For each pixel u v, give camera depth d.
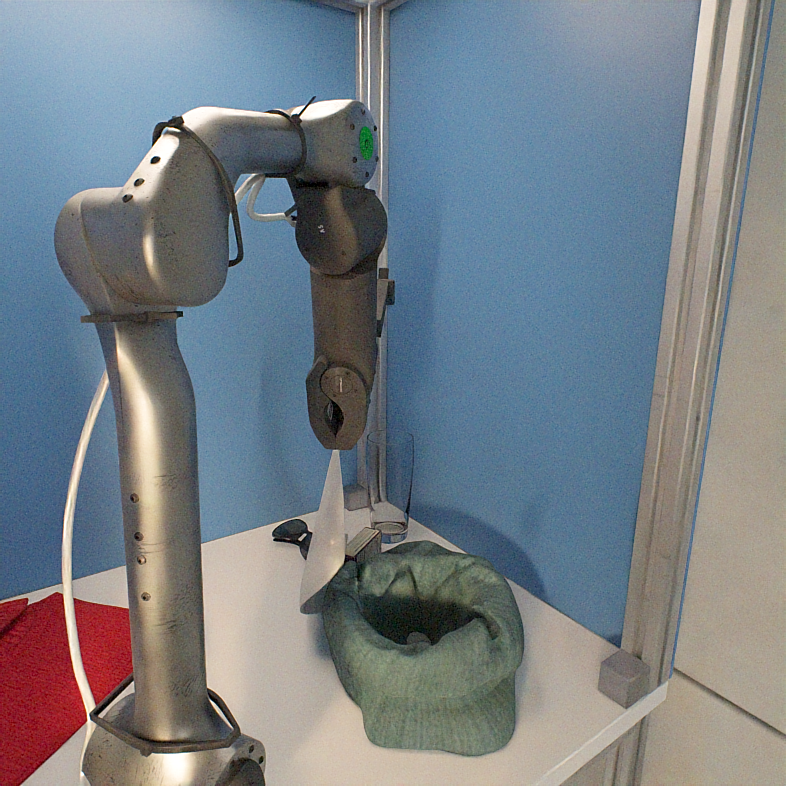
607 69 0.605
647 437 0.580
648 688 0.618
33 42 0.672
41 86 0.684
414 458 0.989
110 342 0.319
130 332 0.321
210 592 0.794
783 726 0.597
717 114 0.487
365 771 0.525
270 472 0.972
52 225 0.719
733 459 0.602
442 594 0.701
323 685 0.628
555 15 0.648
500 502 0.827
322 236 0.494
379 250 0.549
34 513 0.774
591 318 0.662
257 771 0.384
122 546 0.852
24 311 0.721
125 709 0.399
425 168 0.865
